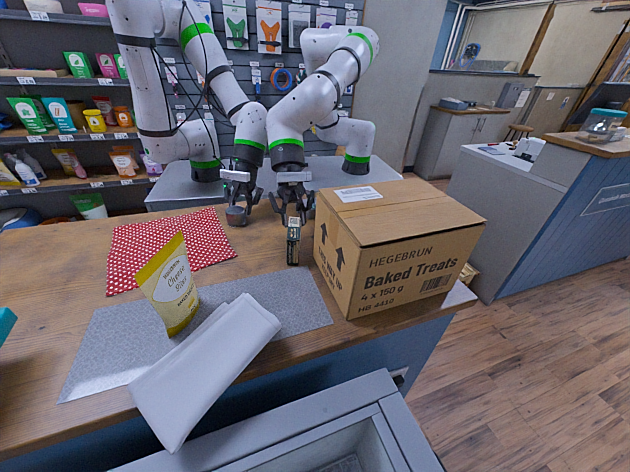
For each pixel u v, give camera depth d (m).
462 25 6.580
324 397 0.466
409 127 2.774
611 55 4.238
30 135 1.512
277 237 0.787
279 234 0.800
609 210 1.476
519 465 1.060
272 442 0.410
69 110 1.567
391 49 2.255
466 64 6.671
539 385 1.328
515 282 1.615
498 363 1.414
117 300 0.568
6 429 0.374
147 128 0.876
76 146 1.855
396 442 0.425
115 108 1.661
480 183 1.644
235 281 0.630
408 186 0.637
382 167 1.425
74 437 0.392
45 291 0.578
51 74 1.432
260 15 1.713
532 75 3.555
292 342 0.508
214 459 0.389
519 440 1.130
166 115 0.887
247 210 0.838
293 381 0.583
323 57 0.936
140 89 0.814
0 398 0.405
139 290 0.594
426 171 3.424
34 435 0.370
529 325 1.629
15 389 0.417
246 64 1.931
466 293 0.638
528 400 1.266
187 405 0.384
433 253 0.518
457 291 0.642
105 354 0.469
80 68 1.462
